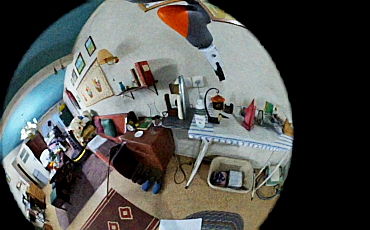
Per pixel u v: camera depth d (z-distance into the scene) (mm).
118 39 519
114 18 295
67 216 794
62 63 803
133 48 564
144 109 1073
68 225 614
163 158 971
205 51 180
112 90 1121
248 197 367
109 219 800
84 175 1627
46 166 2060
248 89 299
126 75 836
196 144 988
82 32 449
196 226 482
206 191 753
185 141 1063
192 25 94
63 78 1627
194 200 740
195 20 71
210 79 469
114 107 1387
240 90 356
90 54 758
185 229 503
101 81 1078
